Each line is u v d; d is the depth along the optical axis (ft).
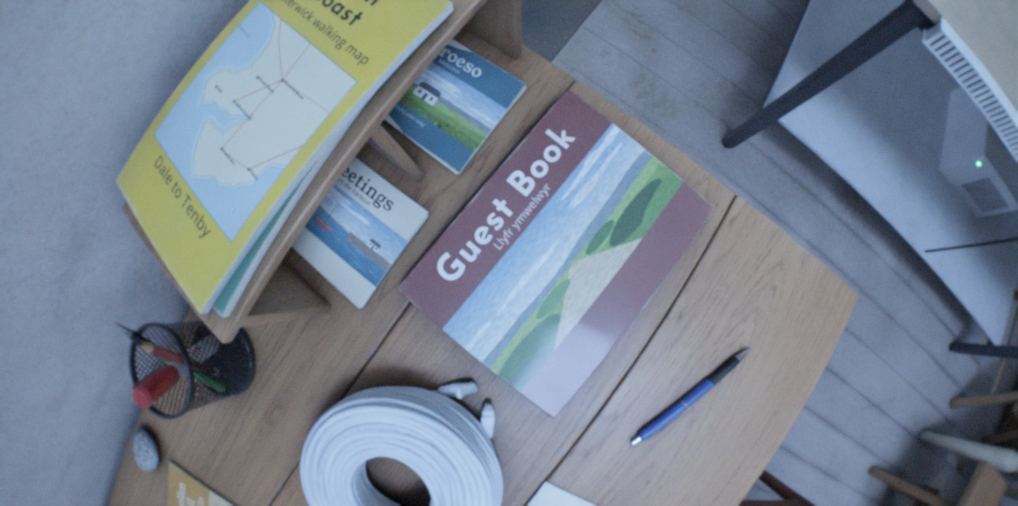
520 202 1.135
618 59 3.954
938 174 3.048
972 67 1.258
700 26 4.064
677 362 1.130
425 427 0.907
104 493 0.944
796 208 3.717
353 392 1.092
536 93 1.272
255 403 1.068
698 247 1.194
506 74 1.268
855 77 3.197
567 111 1.186
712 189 1.228
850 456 3.221
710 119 3.863
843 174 3.009
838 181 3.784
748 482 1.053
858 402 3.340
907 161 3.058
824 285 1.177
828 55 3.226
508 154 1.233
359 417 0.908
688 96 3.901
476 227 1.120
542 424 1.091
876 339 3.469
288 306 0.913
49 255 0.557
